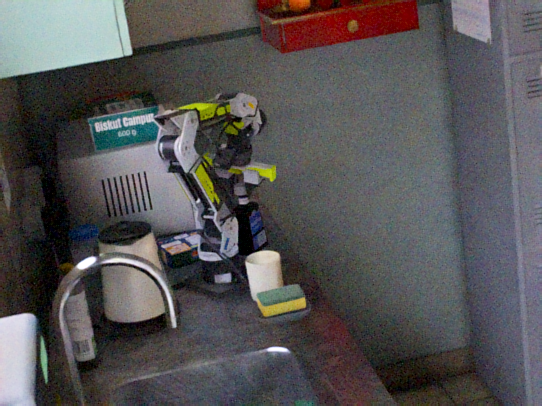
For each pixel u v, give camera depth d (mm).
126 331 2286
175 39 3204
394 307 3623
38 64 2190
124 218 2795
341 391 1947
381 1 3030
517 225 3099
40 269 2667
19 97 3157
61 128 3066
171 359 2167
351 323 3608
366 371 2005
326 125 3381
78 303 2114
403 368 3693
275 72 3297
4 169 2228
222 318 2320
